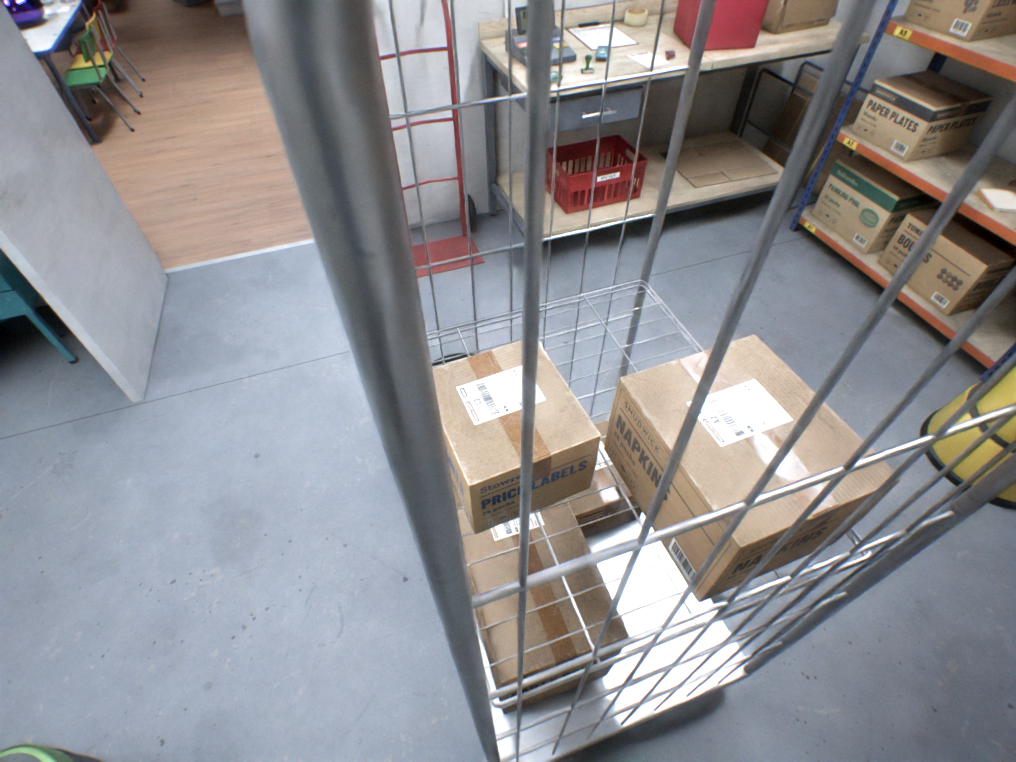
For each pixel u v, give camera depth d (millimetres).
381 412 176
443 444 211
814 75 3015
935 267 2267
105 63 3798
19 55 1886
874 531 628
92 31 3653
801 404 794
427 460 201
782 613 845
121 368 2086
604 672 1308
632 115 2251
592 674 1275
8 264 2061
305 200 124
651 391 818
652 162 2970
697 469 726
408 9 2251
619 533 1601
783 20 2298
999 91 2226
